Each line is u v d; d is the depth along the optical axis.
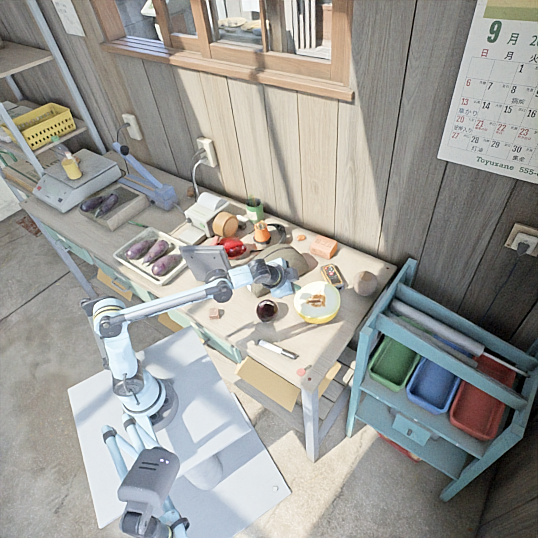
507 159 0.928
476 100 0.886
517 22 0.753
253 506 1.582
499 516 1.320
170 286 1.425
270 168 1.494
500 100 0.856
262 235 1.513
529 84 0.805
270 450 1.743
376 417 1.513
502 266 1.132
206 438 1.070
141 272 1.441
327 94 1.103
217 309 1.300
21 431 1.906
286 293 0.962
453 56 0.862
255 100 1.313
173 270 1.433
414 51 0.905
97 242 1.640
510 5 0.744
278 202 1.598
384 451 1.697
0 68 1.768
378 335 1.712
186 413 1.125
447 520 1.503
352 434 1.747
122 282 1.662
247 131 1.436
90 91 1.945
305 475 1.658
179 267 1.443
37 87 2.294
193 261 1.293
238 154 1.554
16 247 2.925
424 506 1.541
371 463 1.668
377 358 1.362
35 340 2.292
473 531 1.472
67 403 1.990
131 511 0.502
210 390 1.169
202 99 1.473
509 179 0.961
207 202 1.571
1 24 2.060
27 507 1.666
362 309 1.278
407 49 0.913
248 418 1.855
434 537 1.469
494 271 1.166
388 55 0.948
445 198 1.107
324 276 1.367
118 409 1.151
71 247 1.839
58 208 1.790
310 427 1.361
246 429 1.078
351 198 1.333
